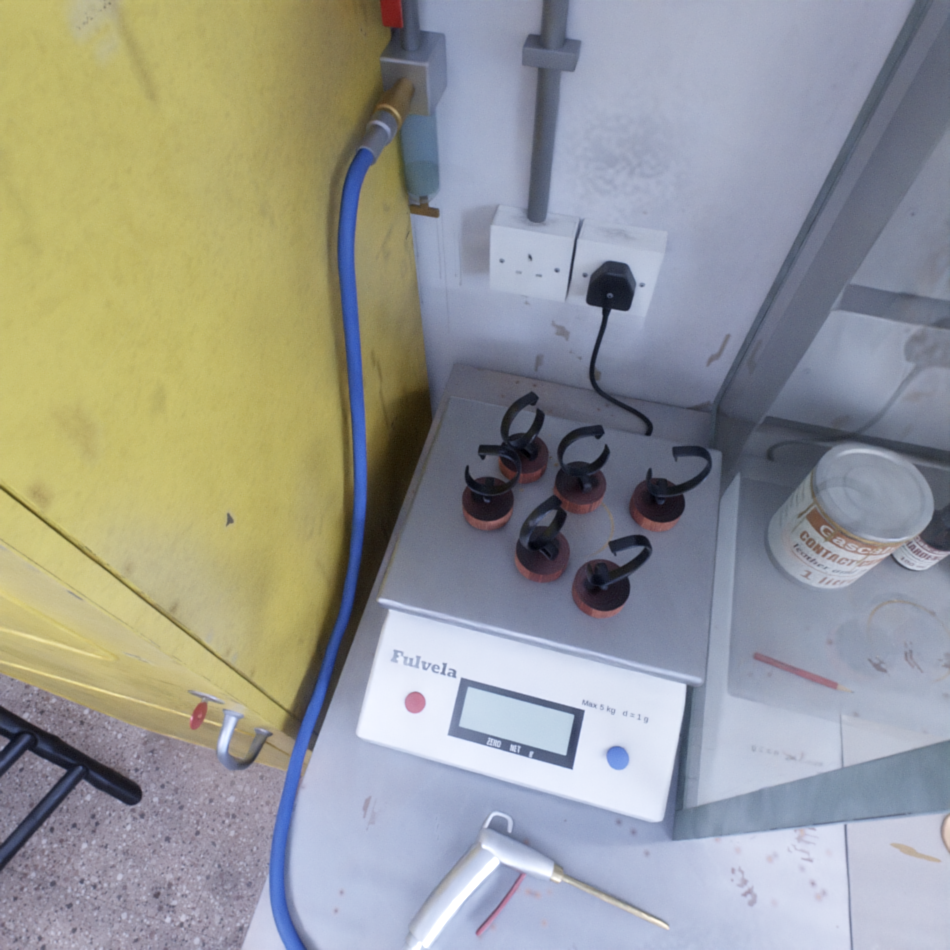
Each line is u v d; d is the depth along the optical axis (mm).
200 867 1353
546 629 578
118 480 331
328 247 512
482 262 748
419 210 669
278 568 553
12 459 265
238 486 454
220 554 450
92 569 329
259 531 502
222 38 335
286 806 596
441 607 589
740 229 631
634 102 557
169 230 327
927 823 592
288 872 578
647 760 578
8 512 271
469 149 633
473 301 804
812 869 576
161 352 342
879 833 588
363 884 573
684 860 581
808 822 343
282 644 600
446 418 698
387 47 536
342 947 550
